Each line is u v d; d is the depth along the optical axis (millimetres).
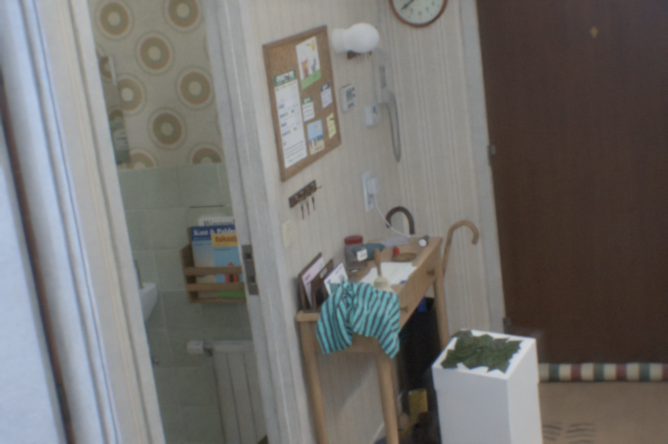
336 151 4090
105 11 3818
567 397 4674
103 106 2492
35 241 2473
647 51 4420
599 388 4721
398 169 4875
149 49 3806
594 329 4802
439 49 4673
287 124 3588
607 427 4349
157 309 4076
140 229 4005
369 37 4057
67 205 2375
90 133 2457
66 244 2396
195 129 3836
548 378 4834
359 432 4210
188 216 3930
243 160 3374
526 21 4532
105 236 2499
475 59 4627
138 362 2596
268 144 3456
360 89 4410
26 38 2286
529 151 4676
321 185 3777
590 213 4669
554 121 4609
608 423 4382
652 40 4403
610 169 4593
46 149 2340
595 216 4666
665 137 4490
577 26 4476
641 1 4375
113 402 2486
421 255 4078
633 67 4453
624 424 4355
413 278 3860
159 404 4190
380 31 4721
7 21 2297
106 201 2501
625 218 4629
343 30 4097
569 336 4845
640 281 4683
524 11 4524
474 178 4781
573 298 4793
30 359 2443
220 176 3848
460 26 4620
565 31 4496
